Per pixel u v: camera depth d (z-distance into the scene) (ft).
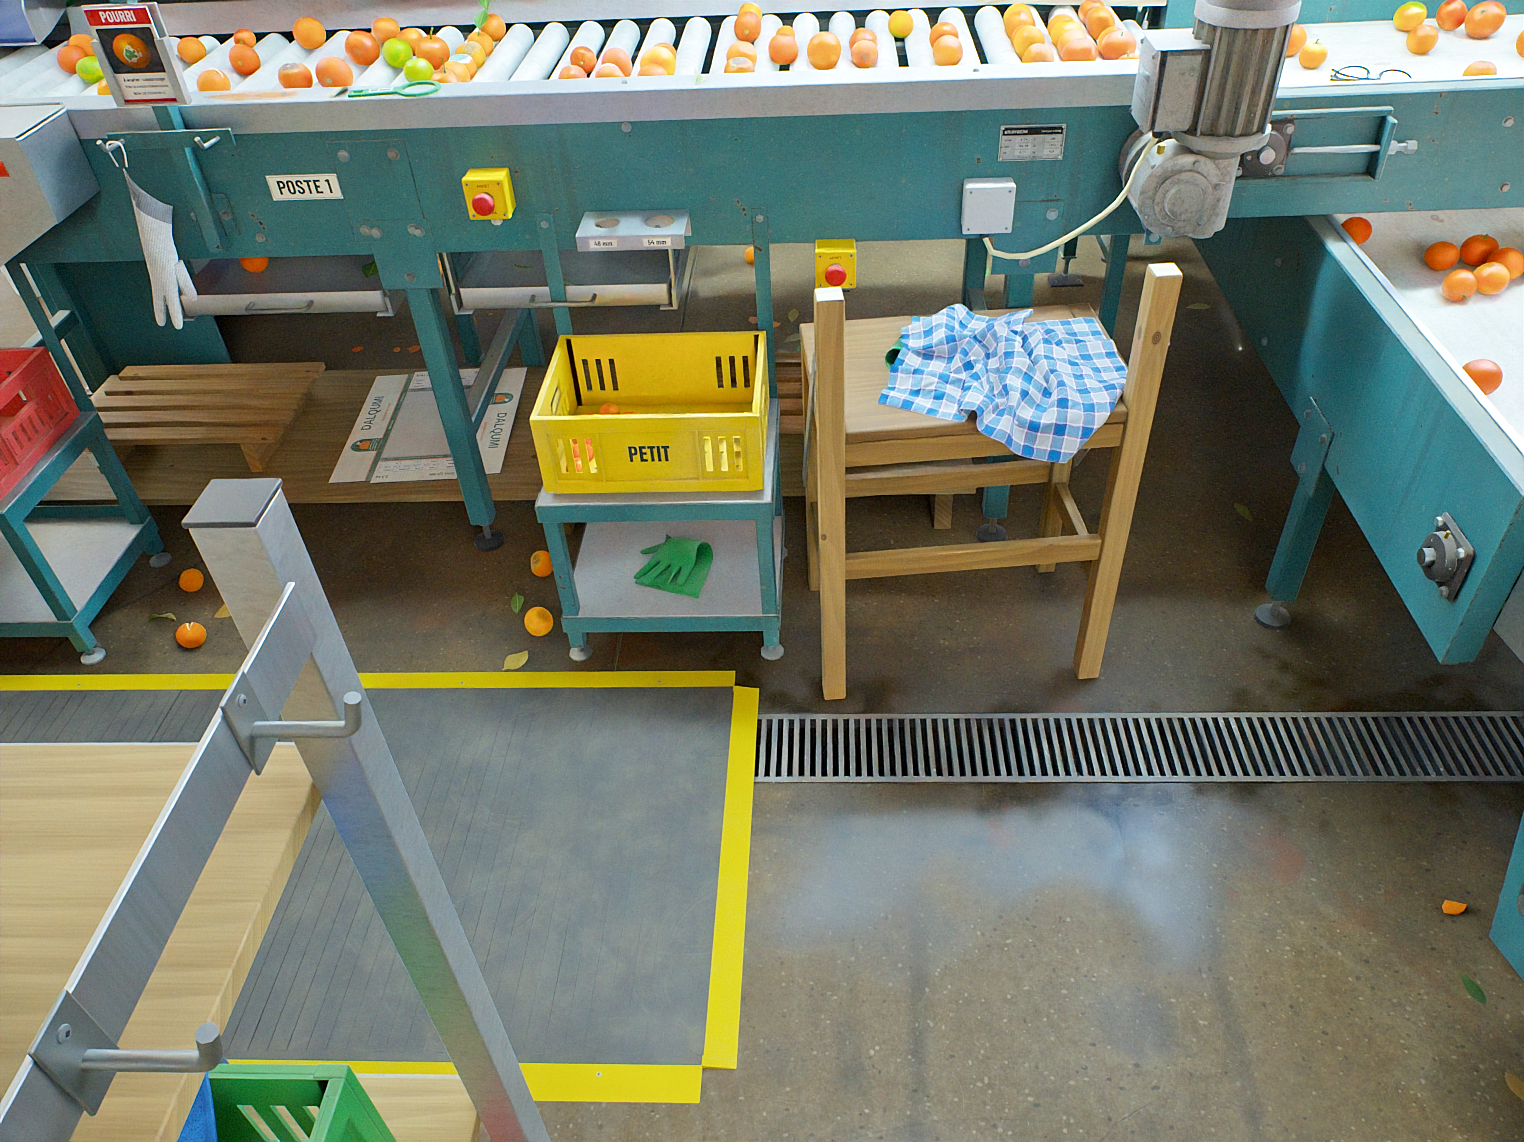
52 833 2.159
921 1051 5.361
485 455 8.672
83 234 6.855
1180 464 8.885
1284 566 7.112
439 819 6.502
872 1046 5.390
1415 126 6.160
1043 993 5.558
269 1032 5.545
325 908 6.078
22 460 7.045
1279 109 6.125
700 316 11.118
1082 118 6.207
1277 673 7.129
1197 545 8.121
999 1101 5.167
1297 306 6.800
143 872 1.466
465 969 2.775
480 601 7.989
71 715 7.262
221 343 10.183
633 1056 5.376
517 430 8.954
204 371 9.237
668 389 7.261
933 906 5.957
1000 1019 5.466
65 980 1.918
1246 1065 5.244
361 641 7.723
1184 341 10.342
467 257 9.857
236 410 8.743
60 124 6.299
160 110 6.231
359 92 6.337
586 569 7.597
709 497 6.624
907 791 6.543
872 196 6.536
